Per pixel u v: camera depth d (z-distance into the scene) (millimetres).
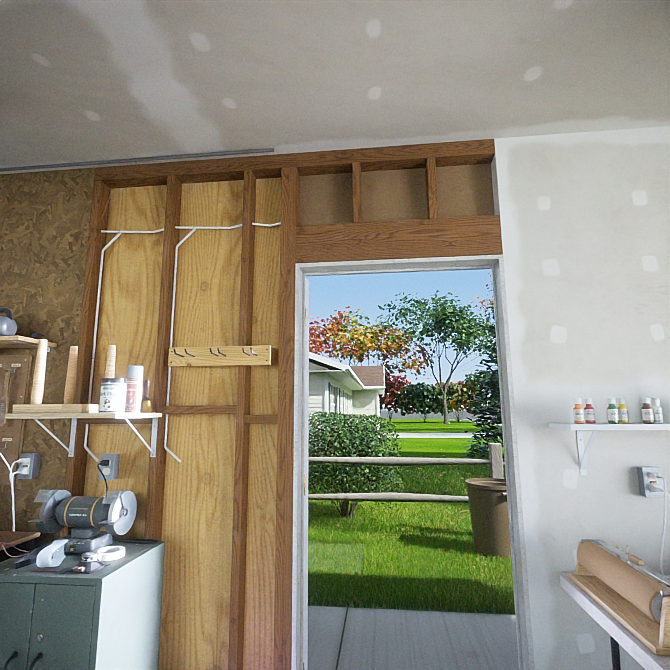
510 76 1692
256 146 2128
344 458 4888
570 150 2024
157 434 2018
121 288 2260
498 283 1997
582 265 1929
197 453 2068
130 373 1858
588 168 2000
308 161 2167
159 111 1877
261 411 2068
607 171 1988
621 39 1526
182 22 1451
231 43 1534
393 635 2688
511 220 1999
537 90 1767
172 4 1387
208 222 2268
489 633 2706
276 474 2010
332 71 1663
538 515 1779
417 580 3561
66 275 2213
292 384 1986
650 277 1887
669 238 1906
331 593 3189
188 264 2240
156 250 2274
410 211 2156
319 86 1739
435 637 2662
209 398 2107
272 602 1918
